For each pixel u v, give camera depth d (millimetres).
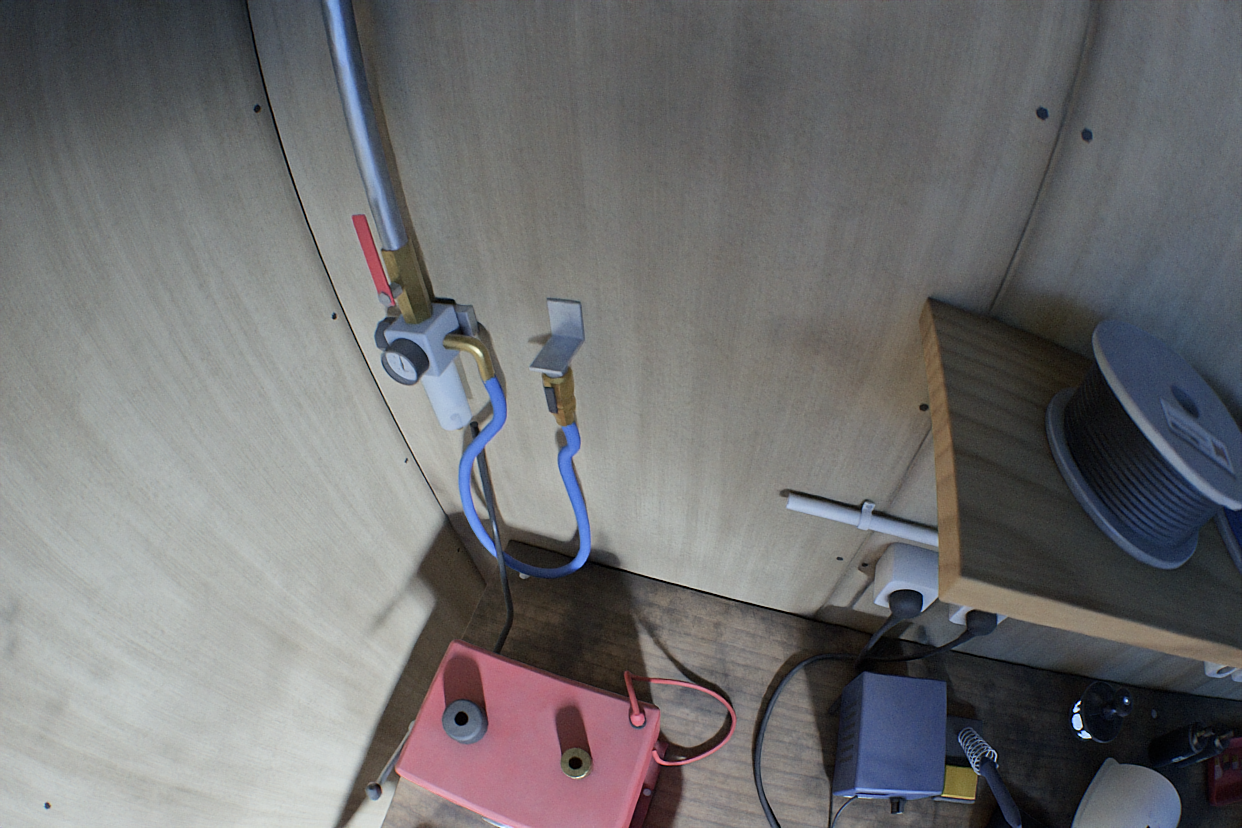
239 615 416
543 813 460
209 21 152
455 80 253
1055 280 250
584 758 477
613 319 405
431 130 289
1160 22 75
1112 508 190
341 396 513
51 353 166
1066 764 561
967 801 541
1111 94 136
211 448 352
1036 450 222
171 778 312
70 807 175
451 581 874
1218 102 87
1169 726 558
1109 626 174
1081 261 230
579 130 276
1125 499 182
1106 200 190
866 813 560
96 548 239
